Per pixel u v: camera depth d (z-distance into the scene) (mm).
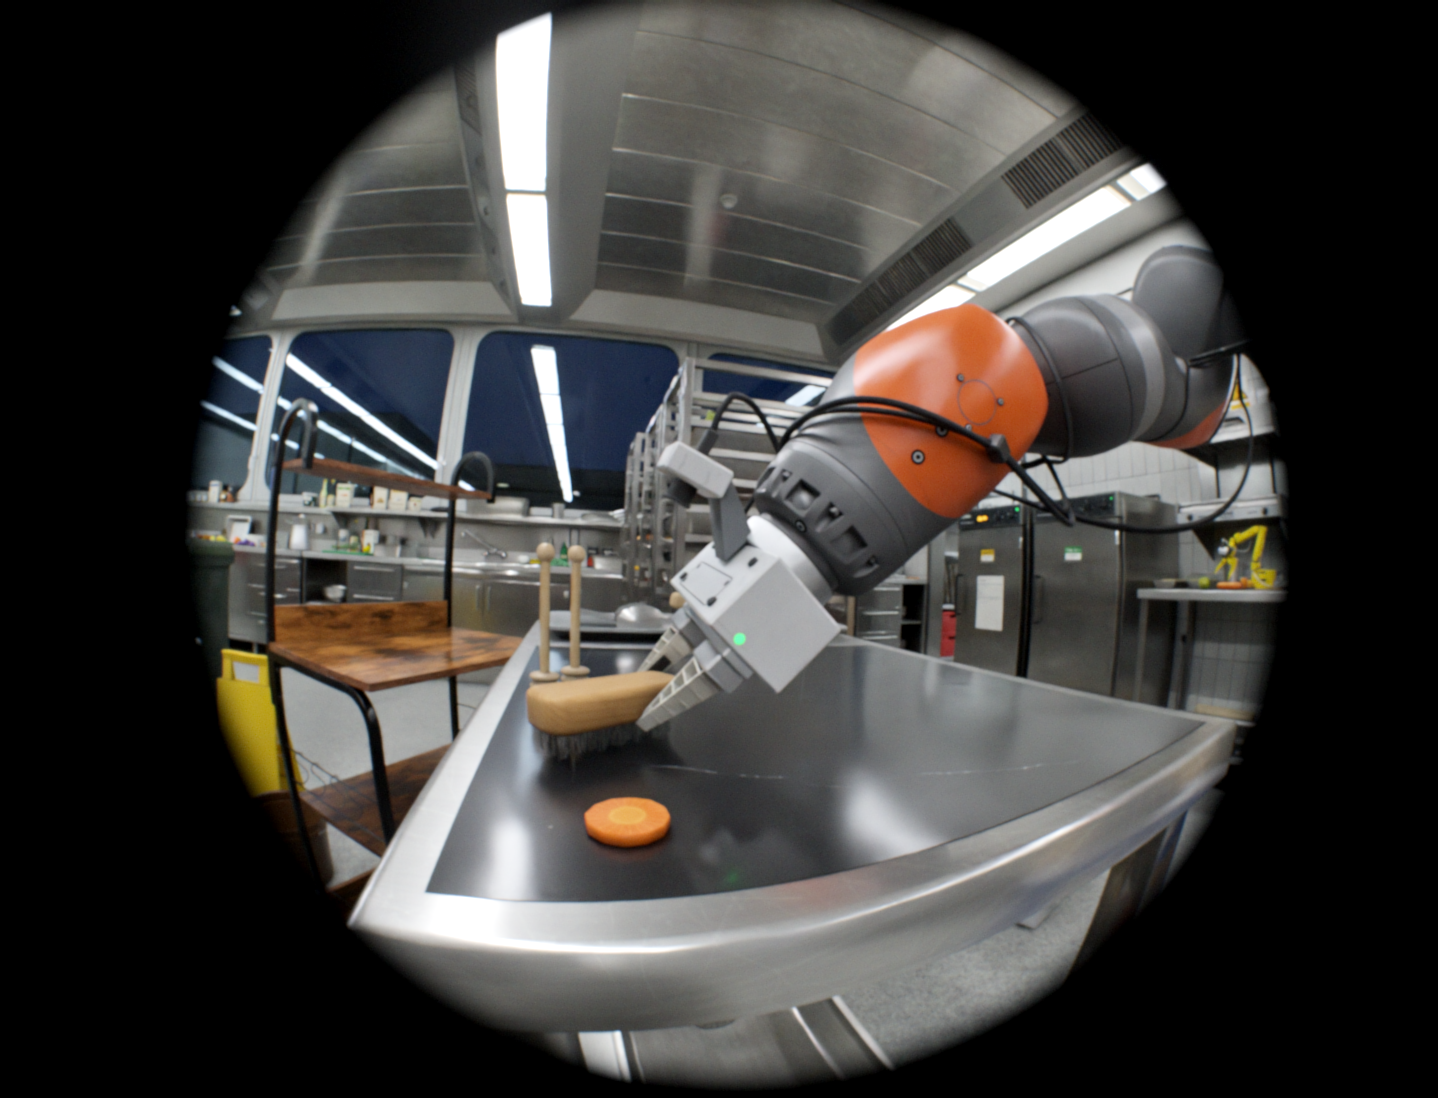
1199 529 1855
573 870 139
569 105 1771
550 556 316
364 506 3708
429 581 3267
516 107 1695
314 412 749
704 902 130
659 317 4411
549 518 4213
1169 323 359
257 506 3242
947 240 2945
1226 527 1772
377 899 97
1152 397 306
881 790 214
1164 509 2043
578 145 2129
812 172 2580
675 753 260
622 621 650
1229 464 1758
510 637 1251
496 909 111
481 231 2998
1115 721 278
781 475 288
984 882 140
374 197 2377
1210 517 304
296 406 759
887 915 128
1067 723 289
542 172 2220
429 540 3879
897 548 278
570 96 1712
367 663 764
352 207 2402
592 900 124
